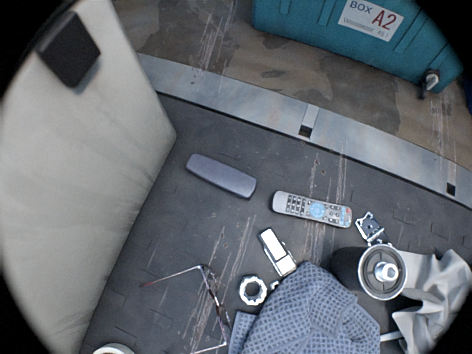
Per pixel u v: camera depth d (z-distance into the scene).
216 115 0.506
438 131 0.503
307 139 0.490
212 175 0.440
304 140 0.492
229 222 0.438
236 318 0.377
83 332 0.361
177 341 0.377
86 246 0.309
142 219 0.438
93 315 0.385
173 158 0.476
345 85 0.535
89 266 0.330
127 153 0.333
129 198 0.384
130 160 0.348
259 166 0.472
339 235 0.432
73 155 0.234
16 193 0.178
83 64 0.190
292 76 0.539
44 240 0.228
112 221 0.356
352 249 0.359
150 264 0.415
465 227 0.435
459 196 0.456
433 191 0.464
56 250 0.251
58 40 0.154
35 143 0.183
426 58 0.460
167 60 0.552
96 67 0.219
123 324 0.382
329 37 0.526
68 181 0.239
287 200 0.432
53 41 0.150
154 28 0.588
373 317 0.388
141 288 0.402
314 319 0.364
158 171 0.456
